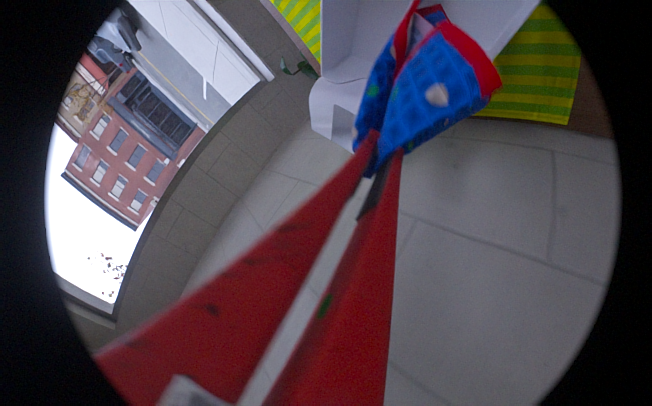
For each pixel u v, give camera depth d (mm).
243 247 543
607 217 69
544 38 84
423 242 240
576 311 65
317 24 292
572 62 72
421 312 187
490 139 251
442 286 190
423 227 253
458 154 281
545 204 145
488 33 91
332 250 332
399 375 150
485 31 91
